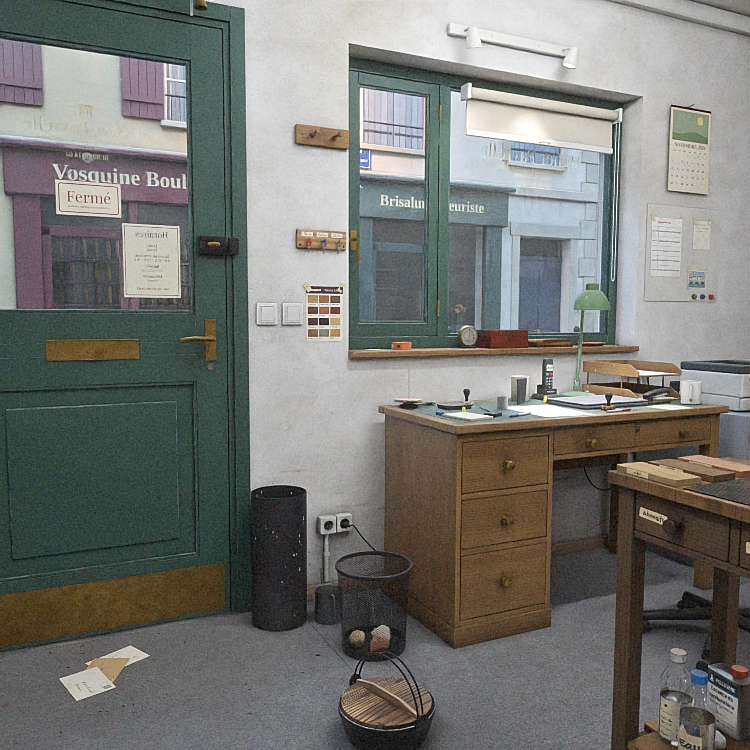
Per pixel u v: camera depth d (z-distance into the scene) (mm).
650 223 3421
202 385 2566
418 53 2827
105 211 2383
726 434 3007
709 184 3575
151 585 2544
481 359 3071
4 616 2346
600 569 3160
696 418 2820
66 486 2402
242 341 2602
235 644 2429
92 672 2229
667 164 3443
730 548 1313
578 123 3315
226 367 2599
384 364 2872
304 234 2669
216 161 2525
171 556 2571
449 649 2398
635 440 2688
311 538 2795
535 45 3031
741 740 1566
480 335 3139
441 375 2991
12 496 2333
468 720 1977
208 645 2421
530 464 2483
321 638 2476
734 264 3699
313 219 2695
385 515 2849
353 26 2702
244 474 2646
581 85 3188
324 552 2809
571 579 3039
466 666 2282
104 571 2472
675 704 1531
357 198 2901
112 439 2453
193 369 2548
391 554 2497
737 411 3061
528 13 3034
